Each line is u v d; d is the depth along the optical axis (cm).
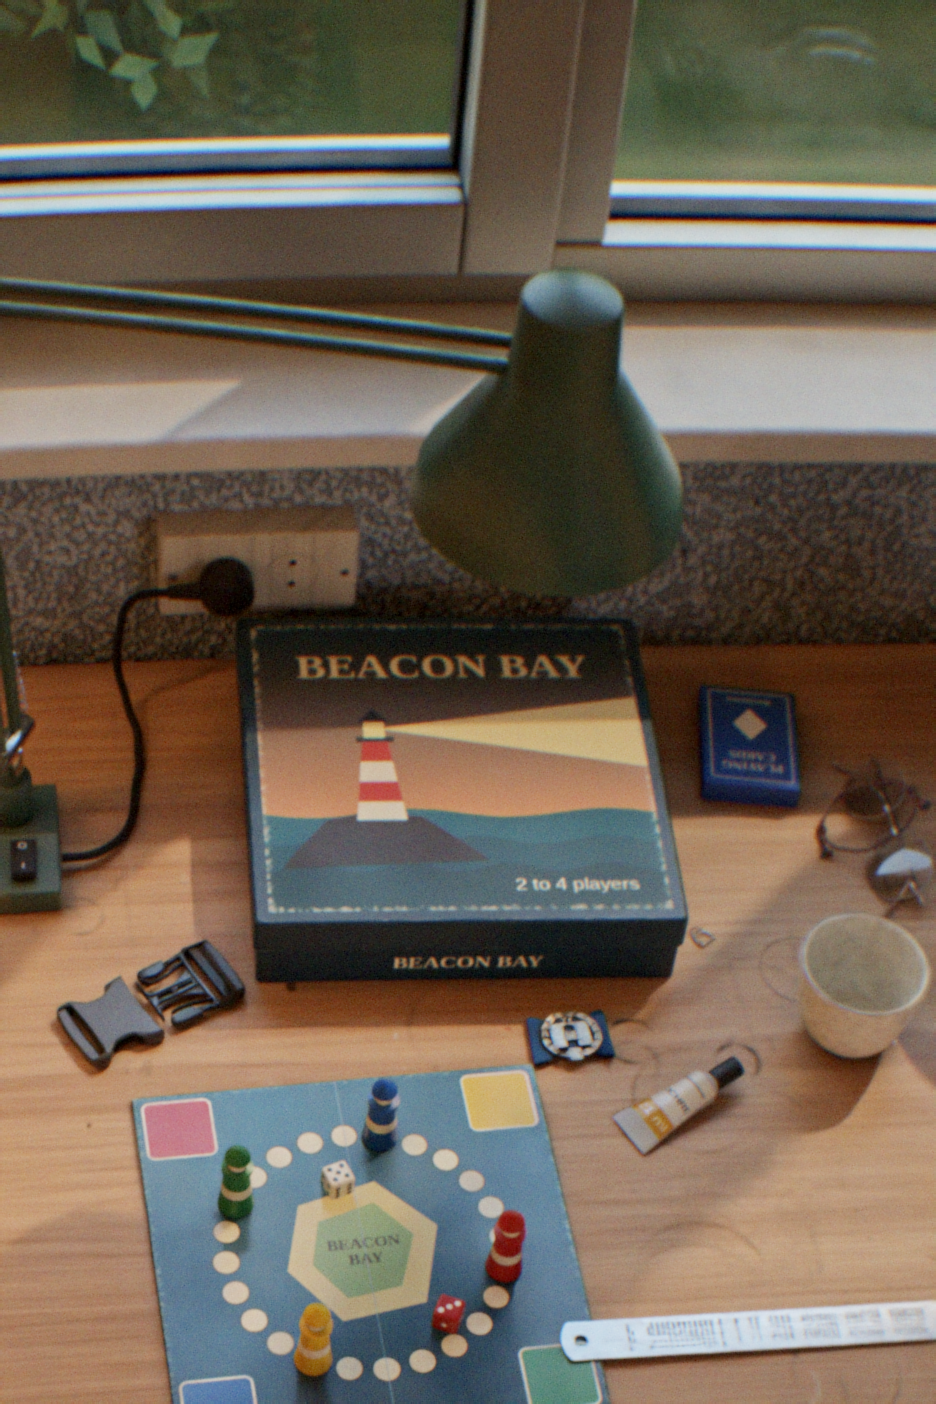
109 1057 174.8
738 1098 174.8
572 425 136.8
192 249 174.4
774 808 188.3
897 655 196.8
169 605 189.6
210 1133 172.3
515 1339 164.5
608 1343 164.2
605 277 180.6
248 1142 172.0
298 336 141.9
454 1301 164.0
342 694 185.0
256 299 180.8
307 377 177.5
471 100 168.1
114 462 174.9
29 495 184.0
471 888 175.9
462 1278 166.8
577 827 178.9
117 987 177.6
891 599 196.3
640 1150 172.3
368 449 175.3
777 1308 166.3
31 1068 175.4
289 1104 173.6
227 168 173.4
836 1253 168.5
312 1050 176.4
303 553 186.4
